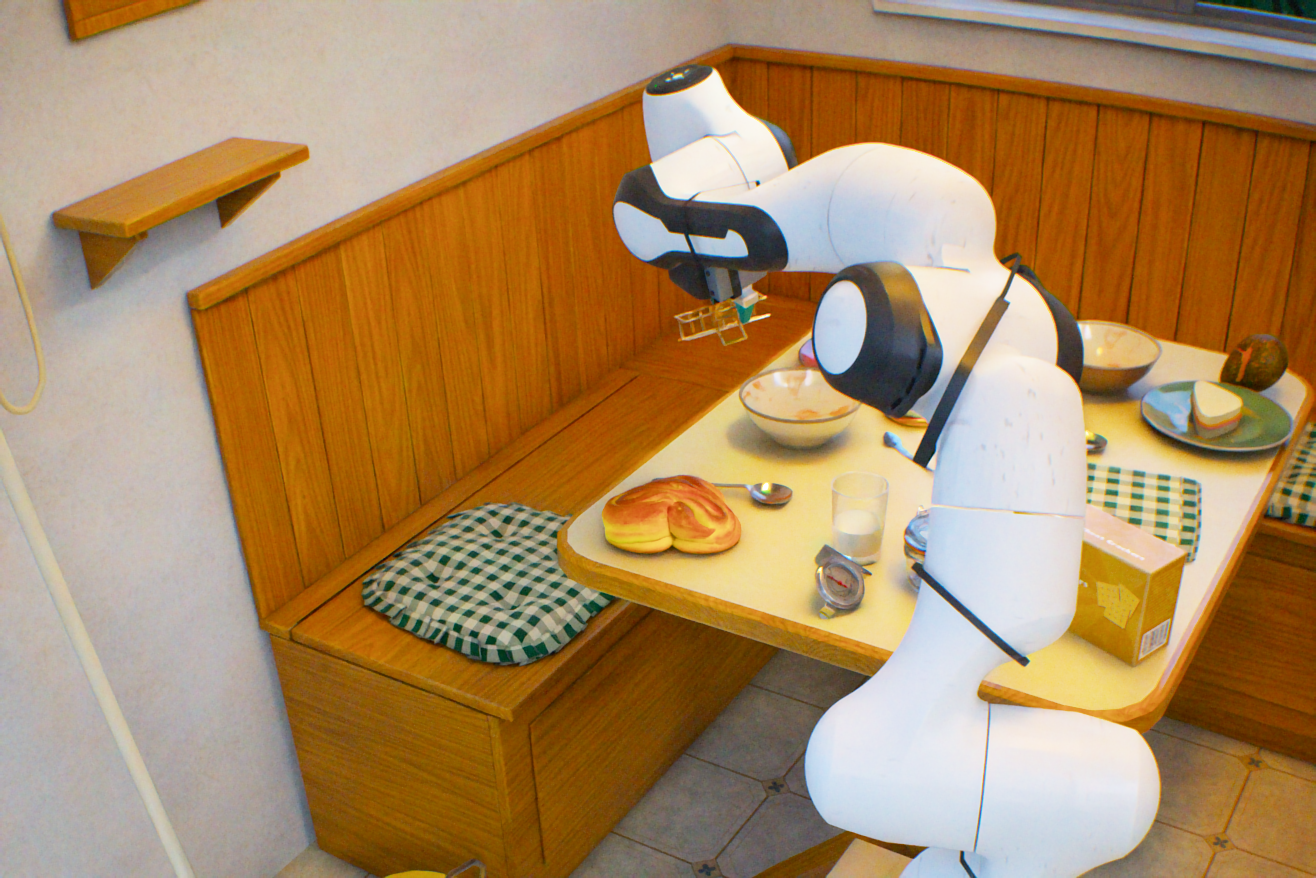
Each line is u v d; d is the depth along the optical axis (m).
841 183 1.125
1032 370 0.979
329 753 2.214
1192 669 2.387
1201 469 1.709
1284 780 2.356
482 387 2.391
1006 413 0.976
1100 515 1.428
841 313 1.030
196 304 1.821
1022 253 2.601
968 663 1.001
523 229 2.346
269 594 2.116
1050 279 2.597
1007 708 1.042
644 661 2.219
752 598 1.548
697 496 1.640
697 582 1.579
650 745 2.325
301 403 2.047
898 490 1.708
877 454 1.781
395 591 2.110
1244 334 2.437
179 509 1.941
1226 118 2.236
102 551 1.850
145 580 1.929
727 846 2.335
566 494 2.352
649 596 1.593
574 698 2.074
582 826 2.215
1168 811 2.320
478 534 2.217
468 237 2.237
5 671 1.776
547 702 2.026
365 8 1.919
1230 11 2.260
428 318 2.220
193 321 1.844
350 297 2.061
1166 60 2.269
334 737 2.182
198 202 1.626
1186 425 1.782
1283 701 2.316
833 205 1.131
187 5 1.675
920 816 1.028
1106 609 1.407
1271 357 1.798
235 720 2.164
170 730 2.055
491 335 2.365
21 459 1.699
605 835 2.367
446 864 2.196
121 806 2.018
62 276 1.662
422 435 2.298
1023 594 0.986
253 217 1.882
